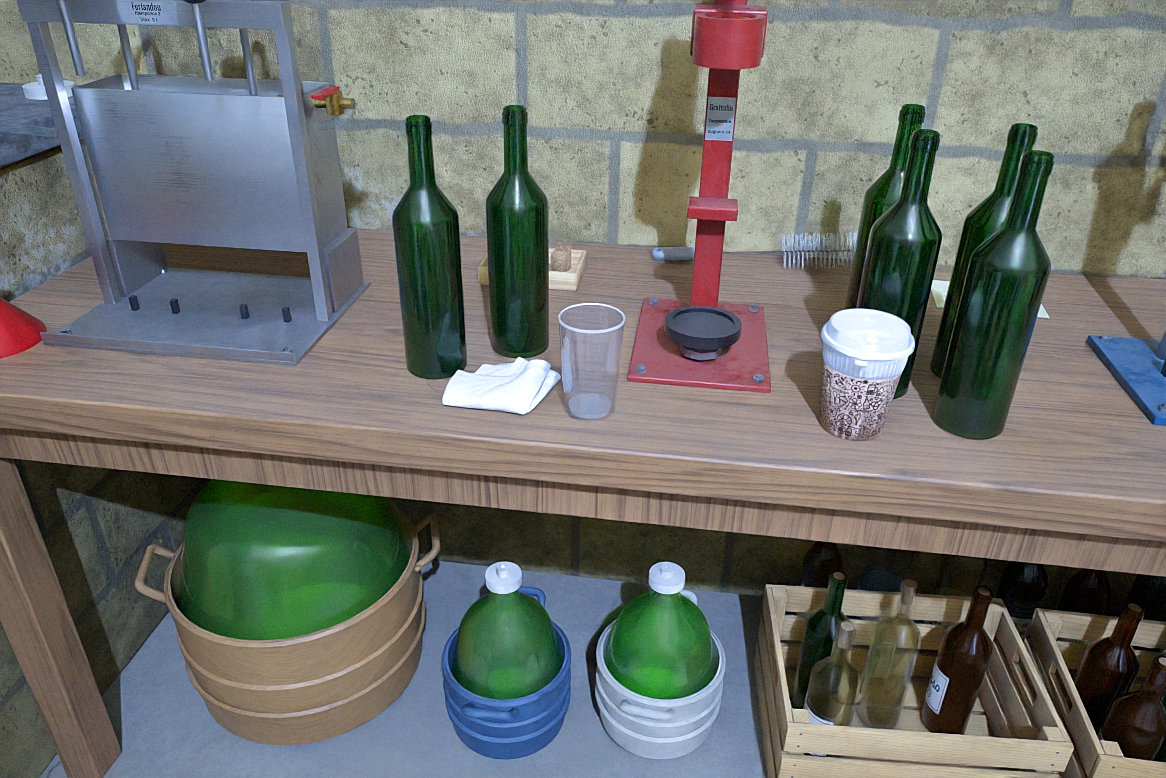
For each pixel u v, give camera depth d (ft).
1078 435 3.128
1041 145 4.232
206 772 4.639
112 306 3.949
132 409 3.235
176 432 3.257
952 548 3.133
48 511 4.492
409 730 4.886
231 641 4.232
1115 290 4.301
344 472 3.379
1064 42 4.005
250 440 3.223
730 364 3.516
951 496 2.896
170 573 4.644
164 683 5.155
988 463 2.966
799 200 4.534
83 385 3.358
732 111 3.367
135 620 5.301
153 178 3.726
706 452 3.004
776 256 4.653
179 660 5.310
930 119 4.250
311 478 3.418
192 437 3.258
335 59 4.536
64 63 4.765
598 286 4.267
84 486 4.748
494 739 4.529
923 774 4.203
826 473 2.925
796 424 3.171
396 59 4.490
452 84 4.509
